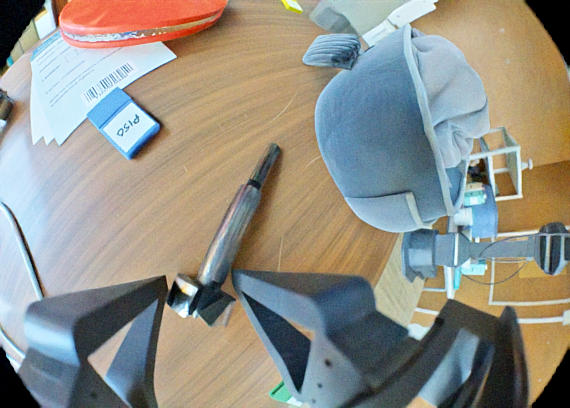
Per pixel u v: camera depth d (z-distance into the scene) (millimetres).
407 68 74
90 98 59
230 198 112
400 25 401
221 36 114
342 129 114
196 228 99
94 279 61
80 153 60
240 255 112
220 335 97
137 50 74
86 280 58
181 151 97
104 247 68
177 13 66
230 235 90
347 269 163
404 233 447
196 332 89
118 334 62
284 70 147
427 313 790
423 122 72
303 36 172
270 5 151
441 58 84
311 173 149
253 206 102
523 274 392
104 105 63
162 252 87
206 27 98
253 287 69
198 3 76
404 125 80
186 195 97
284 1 161
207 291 78
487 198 727
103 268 66
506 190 811
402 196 100
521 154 673
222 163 111
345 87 108
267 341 61
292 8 166
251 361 104
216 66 111
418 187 92
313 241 144
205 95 106
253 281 68
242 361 101
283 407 110
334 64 106
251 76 127
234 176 115
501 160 896
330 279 51
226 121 114
